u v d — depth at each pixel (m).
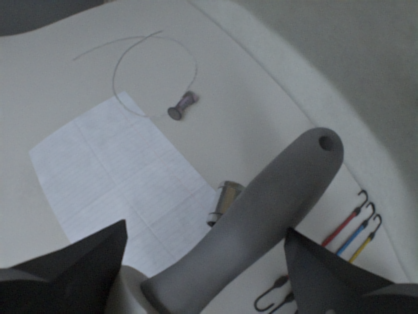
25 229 0.266
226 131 0.421
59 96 0.391
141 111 0.407
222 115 0.437
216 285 0.094
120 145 0.368
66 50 0.456
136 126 0.391
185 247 0.315
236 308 0.286
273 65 0.503
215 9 0.568
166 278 0.093
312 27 0.373
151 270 0.291
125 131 0.382
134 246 0.302
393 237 0.370
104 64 0.448
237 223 0.102
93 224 0.302
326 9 0.323
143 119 0.400
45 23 1.301
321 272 0.070
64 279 0.053
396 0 0.217
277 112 0.469
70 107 0.384
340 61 0.361
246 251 0.098
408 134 0.291
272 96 0.488
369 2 0.244
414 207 0.309
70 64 0.435
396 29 0.231
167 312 0.083
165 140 0.388
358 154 0.407
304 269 0.081
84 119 0.377
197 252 0.100
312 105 0.461
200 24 0.578
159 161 0.369
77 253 0.066
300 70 0.448
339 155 0.116
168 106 0.424
